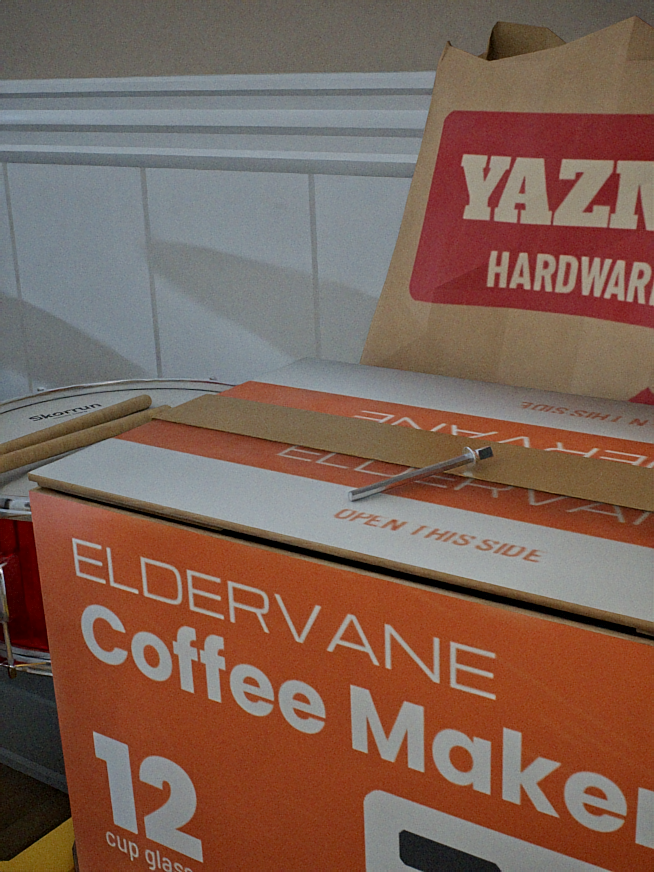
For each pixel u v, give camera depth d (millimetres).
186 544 540
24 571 924
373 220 1046
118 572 572
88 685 610
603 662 435
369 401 676
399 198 1024
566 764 456
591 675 439
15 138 1266
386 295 782
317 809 540
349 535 501
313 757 532
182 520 546
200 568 539
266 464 586
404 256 778
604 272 702
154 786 603
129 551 563
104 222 1235
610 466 561
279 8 1054
